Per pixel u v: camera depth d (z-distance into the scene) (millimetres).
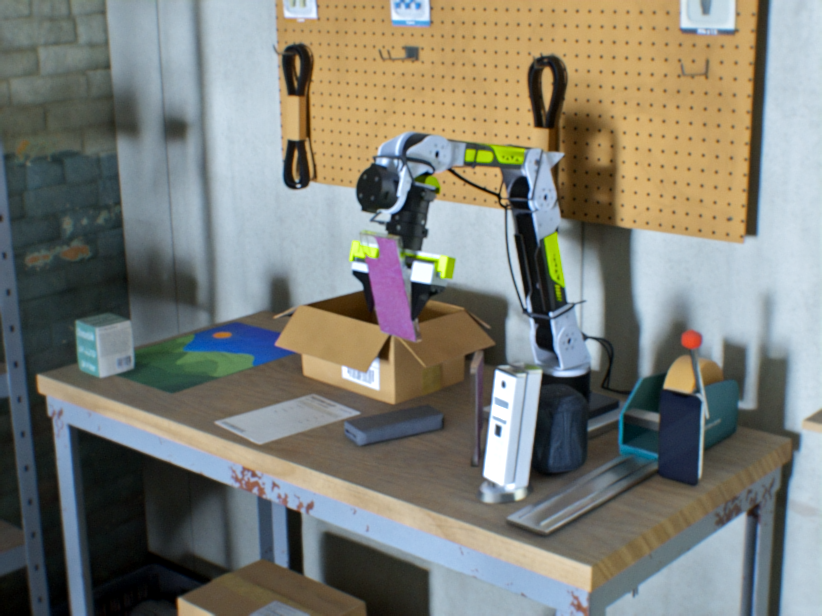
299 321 2425
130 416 2334
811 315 2102
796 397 2151
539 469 1973
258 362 2569
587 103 2238
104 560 3447
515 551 1777
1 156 2507
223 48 2916
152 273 3276
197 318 3191
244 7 2841
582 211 2293
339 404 2323
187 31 2986
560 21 2239
